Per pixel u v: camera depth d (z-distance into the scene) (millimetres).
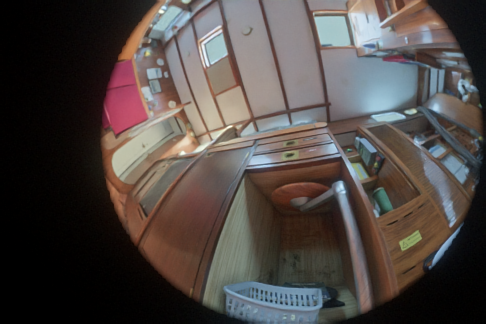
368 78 1204
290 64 1209
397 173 530
